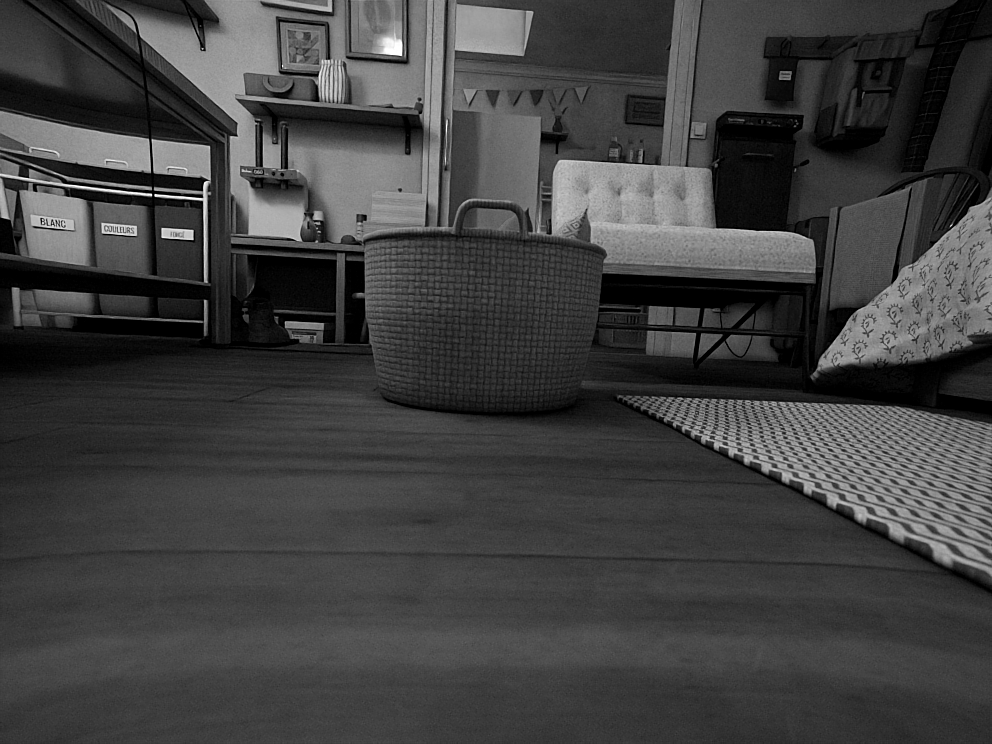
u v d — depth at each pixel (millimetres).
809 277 1566
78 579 353
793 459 720
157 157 2881
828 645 316
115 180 2773
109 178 2741
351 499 510
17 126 2841
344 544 412
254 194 2814
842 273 1834
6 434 704
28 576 360
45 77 1785
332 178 2945
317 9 2835
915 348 1384
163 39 2837
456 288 923
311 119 2901
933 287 1369
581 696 260
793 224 2996
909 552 461
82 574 359
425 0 2894
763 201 3013
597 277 1052
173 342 2315
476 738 231
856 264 1780
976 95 3128
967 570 421
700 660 293
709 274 1553
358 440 741
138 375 1269
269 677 263
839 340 1515
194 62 2853
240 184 2918
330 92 2753
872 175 3134
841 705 270
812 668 294
